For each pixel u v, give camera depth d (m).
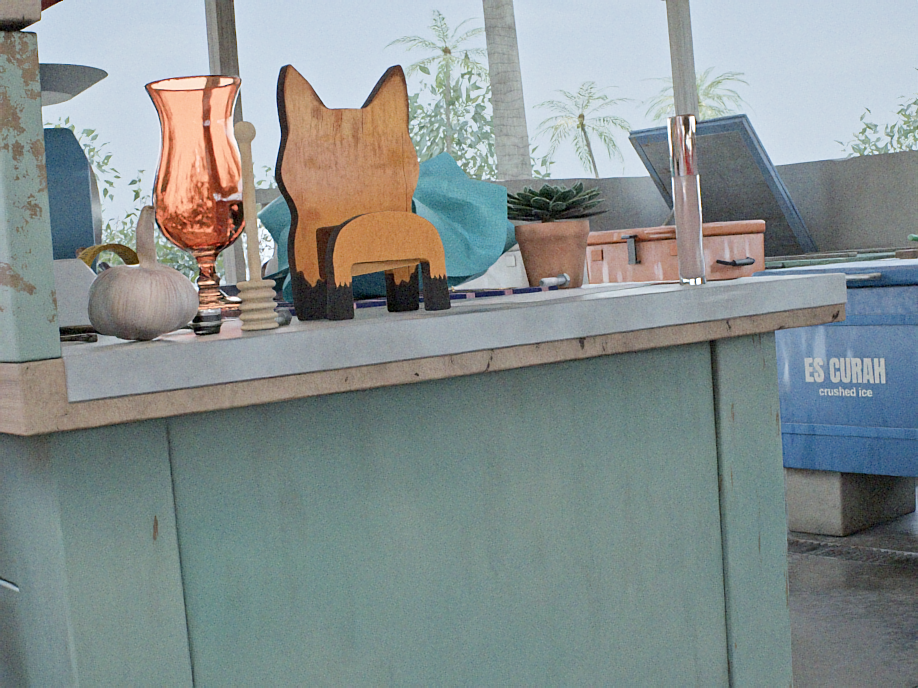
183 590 0.714
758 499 0.988
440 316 0.759
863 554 3.679
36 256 0.618
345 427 0.776
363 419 0.783
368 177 0.846
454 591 0.823
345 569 0.776
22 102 0.613
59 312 0.928
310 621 0.761
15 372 0.616
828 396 3.803
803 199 6.701
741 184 6.506
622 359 0.910
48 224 0.622
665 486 0.935
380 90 0.850
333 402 0.771
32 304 0.617
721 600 0.971
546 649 0.868
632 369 0.915
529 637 0.860
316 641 0.763
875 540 3.803
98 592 0.678
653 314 0.861
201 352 0.669
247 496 0.737
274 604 0.747
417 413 0.807
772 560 0.998
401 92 0.858
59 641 0.679
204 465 0.721
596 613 0.895
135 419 0.649
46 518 0.675
